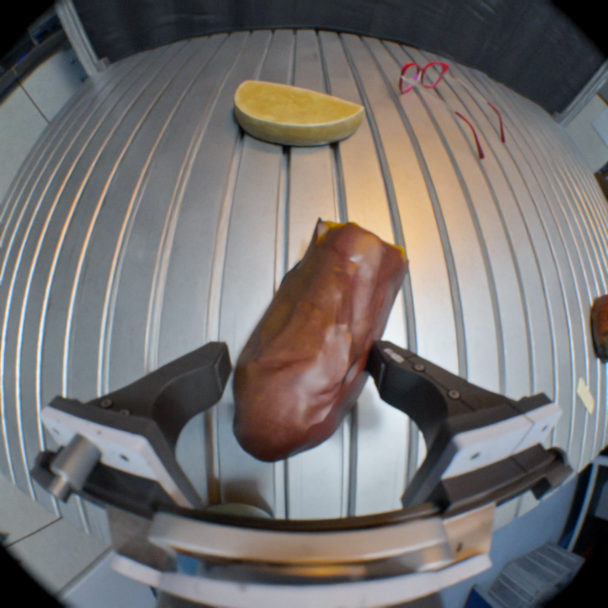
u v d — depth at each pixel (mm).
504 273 183
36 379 133
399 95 245
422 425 82
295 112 179
